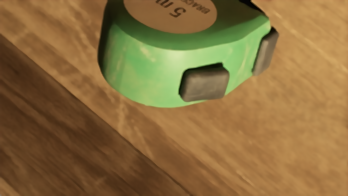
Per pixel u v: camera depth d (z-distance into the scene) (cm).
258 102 46.0
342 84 42.5
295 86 44.2
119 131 53.4
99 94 53.1
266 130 46.5
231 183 49.7
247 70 43.3
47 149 50.8
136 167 52.0
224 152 49.0
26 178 48.9
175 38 39.9
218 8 42.5
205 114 48.6
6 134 50.6
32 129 51.4
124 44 39.9
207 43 40.2
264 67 43.8
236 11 42.6
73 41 52.5
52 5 52.2
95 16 50.5
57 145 51.2
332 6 41.0
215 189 50.7
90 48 51.8
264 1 43.1
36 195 48.3
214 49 40.4
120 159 52.0
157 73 40.0
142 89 40.7
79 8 51.0
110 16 40.7
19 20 54.5
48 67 54.8
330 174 45.2
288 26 42.9
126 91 41.1
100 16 50.2
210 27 41.1
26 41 55.0
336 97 43.0
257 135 47.0
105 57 41.4
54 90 54.1
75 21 51.6
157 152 52.2
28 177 49.0
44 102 53.2
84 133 52.5
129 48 39.8
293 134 45.6
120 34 40.0
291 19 42.6
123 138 53.3
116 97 52.3
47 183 49.1
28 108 52.5
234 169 49.1
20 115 51.9
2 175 48.5
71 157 50.9
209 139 49.3
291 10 42.4
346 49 41.5
